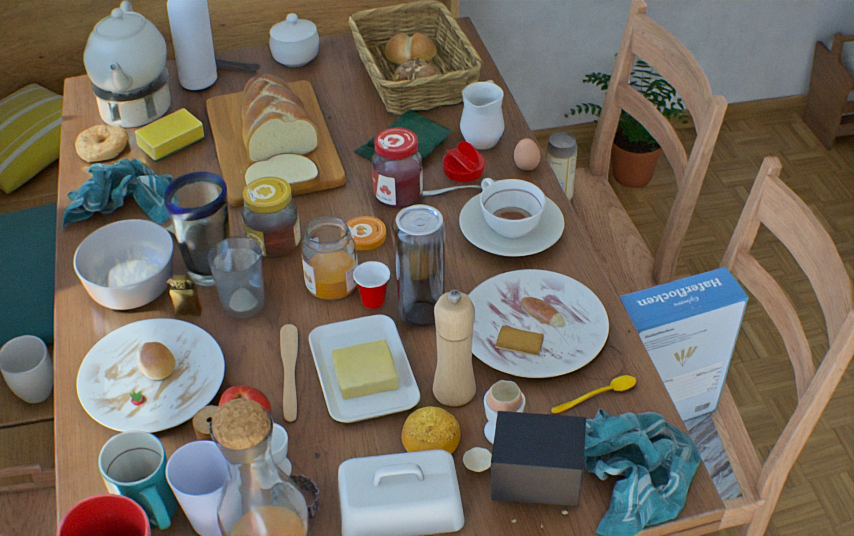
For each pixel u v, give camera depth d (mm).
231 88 1942
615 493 1271
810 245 1546
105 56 1756
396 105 1848
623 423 1293
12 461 1685
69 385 1419
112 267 1579
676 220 1884
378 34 2019
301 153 1753
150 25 1800
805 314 2563
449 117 1868
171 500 1251
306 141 1742
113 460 1249
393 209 1688
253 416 1043
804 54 3061
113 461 1249
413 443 1325
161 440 1354
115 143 1779
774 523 2121
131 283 1554
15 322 1869
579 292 1530
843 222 2817
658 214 2838
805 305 2585
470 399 1399
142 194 1673
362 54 1939
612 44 2878
